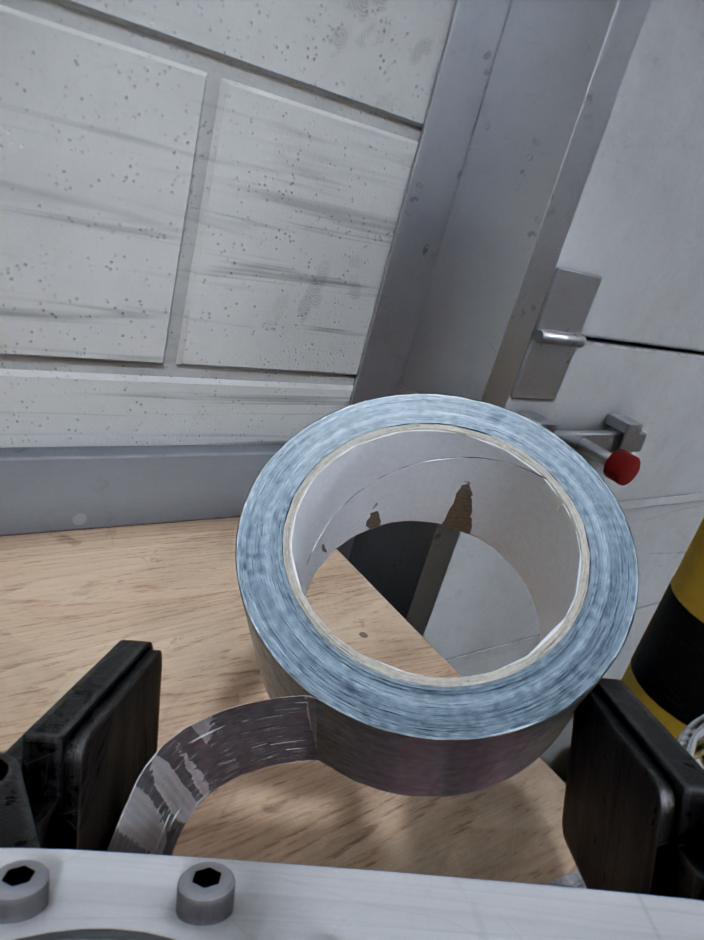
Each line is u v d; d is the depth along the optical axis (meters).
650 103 0.557
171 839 0.134
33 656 0.392
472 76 0.540
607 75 0.482
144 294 0.482
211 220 0.485
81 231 0.442
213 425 0.562
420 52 0.513
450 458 0.162
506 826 0.370
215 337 0.528
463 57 0.528
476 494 0.169
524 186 0.524
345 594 0.527
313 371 0.593
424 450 0.161
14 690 0.367
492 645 0.822
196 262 0.494
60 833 0.093
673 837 0.093
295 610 0.128
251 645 0.448
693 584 0.535
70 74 0.400
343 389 0.619
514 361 0.566
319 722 0.127
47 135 0.408
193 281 0.500
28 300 0.443
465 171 0.571
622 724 0.111
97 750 0.098
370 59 0.495
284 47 0.459
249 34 0.444
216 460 0.551
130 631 0.430
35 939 0.050
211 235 0.490
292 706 0.122
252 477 0.579
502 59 0.537
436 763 0.125
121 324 0.483
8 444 0.479
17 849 0.063
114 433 0.518
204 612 0.465
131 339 0.491
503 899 0.060
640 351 0.710
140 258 0.469
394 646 0.485
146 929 0.052
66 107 0.407
